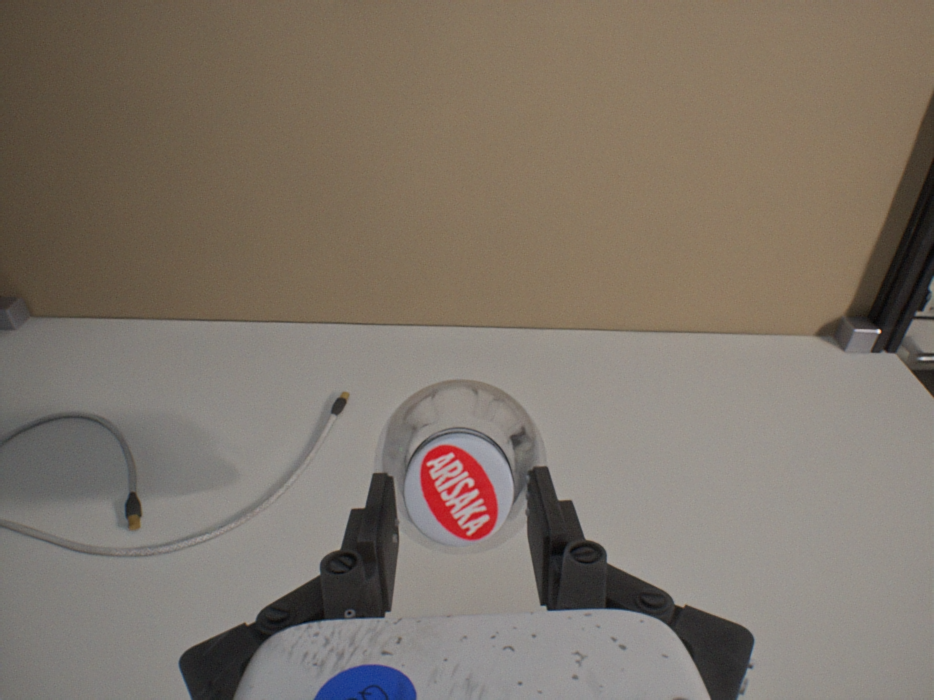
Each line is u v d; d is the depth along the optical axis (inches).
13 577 17.19
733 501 20.60
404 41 22.06
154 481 21.05
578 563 6.00
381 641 4.71
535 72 22.61
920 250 24.71
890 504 20.20
